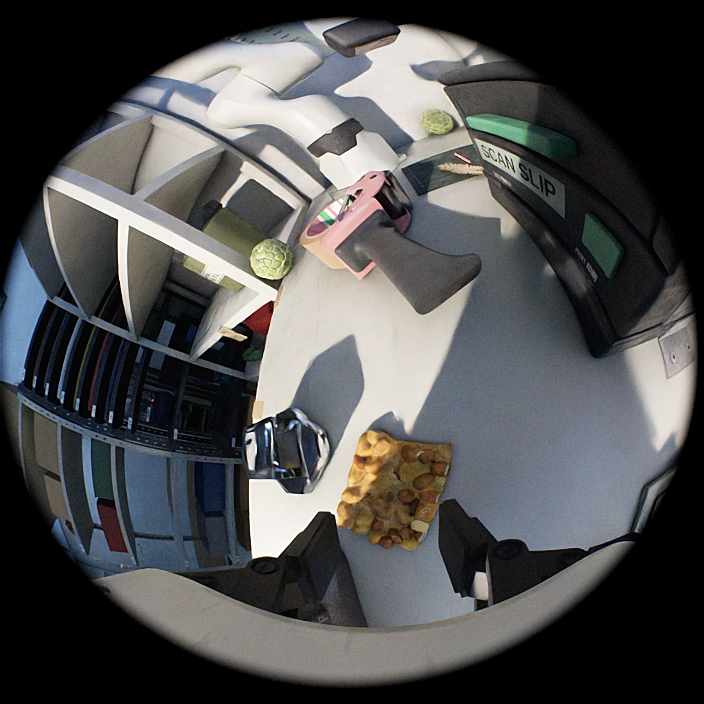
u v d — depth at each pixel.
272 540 0.155
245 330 1.400
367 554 0.098
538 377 0.082
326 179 0.439
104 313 0.508
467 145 0.168
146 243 0.270
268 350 0.281
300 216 0.466
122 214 0.122
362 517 0.108
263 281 0.340
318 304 0.240
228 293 0.625
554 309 0.083
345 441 0.152
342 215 0.157
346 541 0.113
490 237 0.125
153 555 0.622
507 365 0.098
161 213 0.175
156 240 0.324
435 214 0.171
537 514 0.050
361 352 0.173
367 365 0.165
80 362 0.414
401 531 0.089
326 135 0.196
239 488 0.974
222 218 0.353
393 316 0.165
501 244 0.117
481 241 0.130
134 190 0.265
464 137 0.183
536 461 0.067
